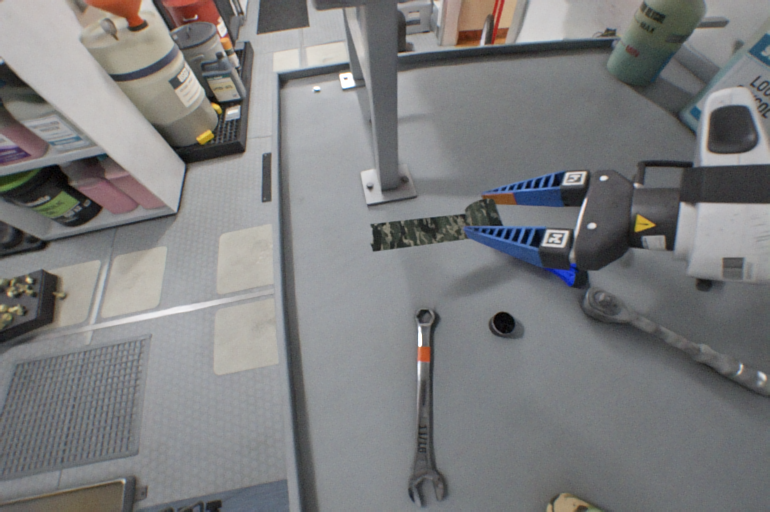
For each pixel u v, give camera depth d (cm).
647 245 21.3
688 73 65.9
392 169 43.0
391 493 29.4
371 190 47.1
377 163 41.8
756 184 15.1
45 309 121.5
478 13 215.4
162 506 84.0
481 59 66.3
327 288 40.1
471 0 206.1
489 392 34.0
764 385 31.4
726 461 30.0
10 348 117.2
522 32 128.6
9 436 101.1
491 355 36.0
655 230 20.2
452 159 51.0
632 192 22.4
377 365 35.6
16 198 117.1
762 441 30.8
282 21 248.9
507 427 32.3
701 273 18.6
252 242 142.2
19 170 104.3
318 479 30.0
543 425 32.3
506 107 57.9
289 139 53.6
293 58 218.7
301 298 39.5
